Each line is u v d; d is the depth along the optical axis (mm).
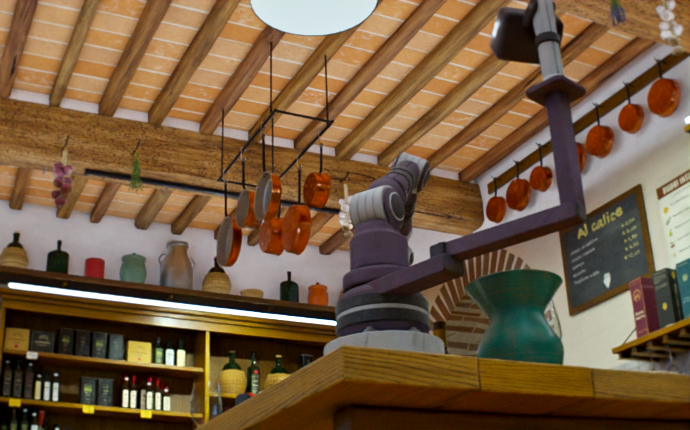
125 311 6116
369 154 5908
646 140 4773
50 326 6167
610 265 4871
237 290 6907
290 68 4940
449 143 5759
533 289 1384
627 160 4892
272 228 4808
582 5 3849
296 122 5496
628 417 1410
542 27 1191
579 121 5282
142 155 5223
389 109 5253
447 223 6051
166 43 4669
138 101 5194
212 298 6513
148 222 6627
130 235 6687
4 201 6349
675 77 4625
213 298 6514
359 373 1097
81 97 5120
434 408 1264
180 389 6416
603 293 4891
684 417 1446
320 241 7267
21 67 4806
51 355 5867
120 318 6098
